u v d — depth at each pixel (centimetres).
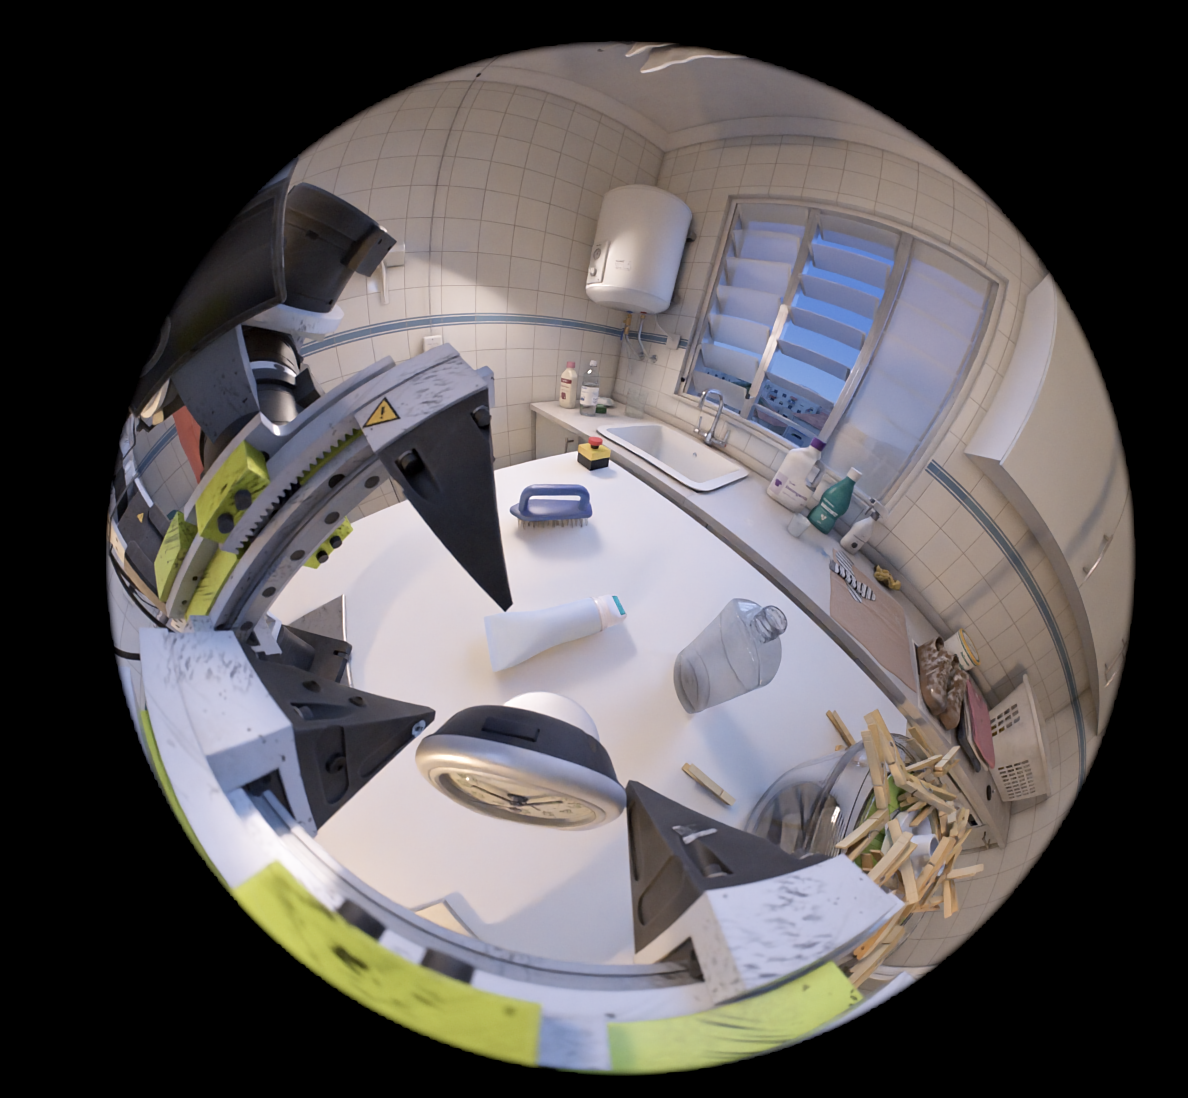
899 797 8.2
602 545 45.9
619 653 32.2
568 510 45.3
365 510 84.3
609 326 107.3
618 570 42.4
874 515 59.7
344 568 29.4
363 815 9.9
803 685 31.9
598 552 44.4
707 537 53.9
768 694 30.5
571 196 39.7
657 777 21.7
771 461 94.1
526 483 55.8
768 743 25.2
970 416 24.7
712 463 103.5
